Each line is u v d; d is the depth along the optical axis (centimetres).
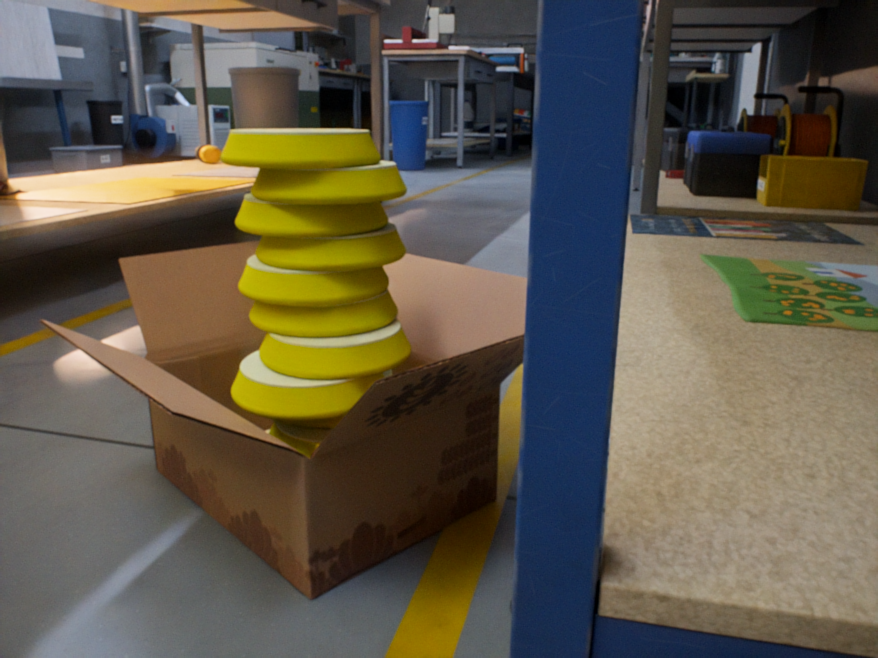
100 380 107.7
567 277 29.5
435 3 1019.5
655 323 76.6
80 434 89.4
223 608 58.1
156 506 73.2
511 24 1002.1
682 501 40.9
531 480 32.5
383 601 59.4
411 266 87.8
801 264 108.4
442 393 60.3
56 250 209.9
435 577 62.5
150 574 62.3
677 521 38.9
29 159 495.3
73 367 113.0
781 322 77.0
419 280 85.5
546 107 27.8
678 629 33.3
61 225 147.2
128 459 83.1
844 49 245.5
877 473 44.2
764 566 34.9
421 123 517.8
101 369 112.3
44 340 126.3
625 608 33.6
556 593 33.8
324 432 67.7
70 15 519.6
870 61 217.2
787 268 105.4
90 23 540.0
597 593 35.7
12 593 59.2
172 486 77.3
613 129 27.5
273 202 63.8
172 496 75.2
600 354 30.0
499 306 76.1
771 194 181.2
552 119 27.9
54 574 61.9
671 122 985.8
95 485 77.1
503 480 79.4
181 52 618.9
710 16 224.4
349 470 59.3
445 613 57.9
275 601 59.1
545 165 28.5
